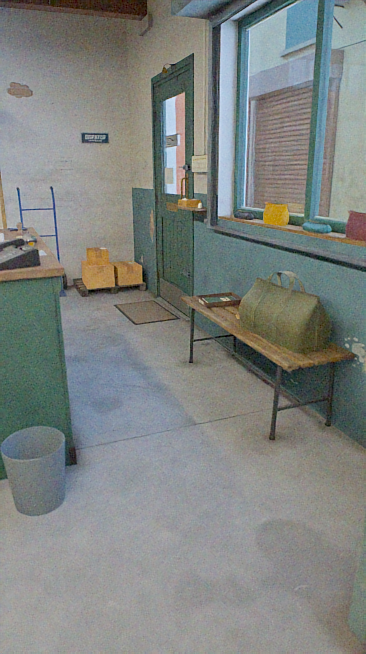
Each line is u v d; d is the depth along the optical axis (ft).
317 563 5.077
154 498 6.149
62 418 6.587
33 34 15.037
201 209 11.084
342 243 7.136
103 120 16.645
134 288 17.465
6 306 5.842
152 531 5.573
